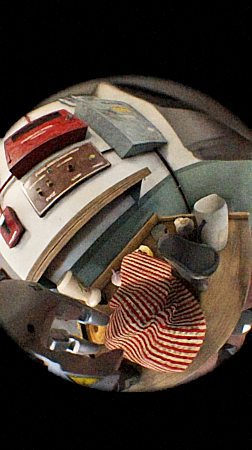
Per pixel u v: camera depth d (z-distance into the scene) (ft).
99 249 1.077
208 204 0.550
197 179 1.565
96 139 0.859
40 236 0.693
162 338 0.224
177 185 1.857
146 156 1.368
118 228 1.178
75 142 0.707
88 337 0.485
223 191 1.235
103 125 0.652
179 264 0.382
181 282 0.578
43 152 0.445
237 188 0.885
